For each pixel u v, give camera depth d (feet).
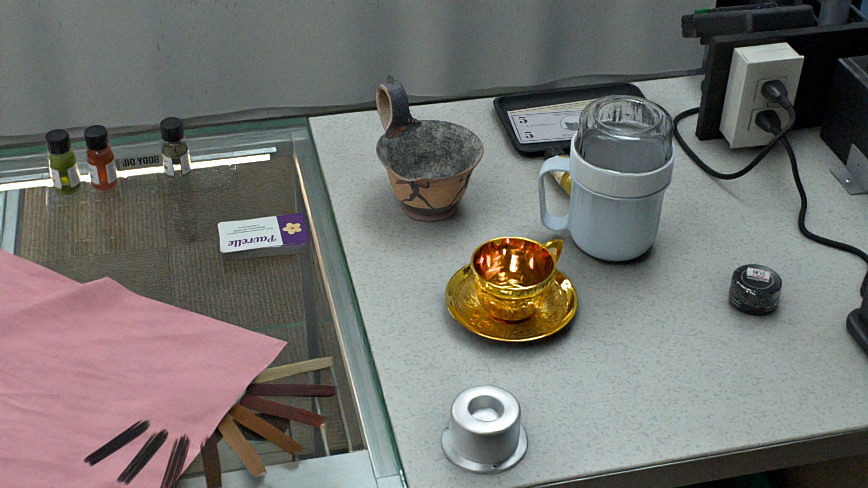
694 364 3.683
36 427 3.429
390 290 3.943
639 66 6.213
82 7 5.381
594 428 3.463
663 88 5.015
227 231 4.115
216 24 5.581
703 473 3.435
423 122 4.315
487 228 4.221
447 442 3.391
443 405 3.527
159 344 3.713
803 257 4.115
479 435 3.261
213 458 3.330
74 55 5.526
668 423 3.483
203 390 3.524
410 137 4.309
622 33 6.098
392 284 3.967
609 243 3.973
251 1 5.567
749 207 4.345
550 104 4.873
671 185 4.449
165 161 4.317
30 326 3.754
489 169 4.515
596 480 3.342
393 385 3.591
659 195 3.915
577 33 6.060
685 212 4.314
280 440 3.386
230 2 5.540
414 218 4.249
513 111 4.820
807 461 3.516
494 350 3.719
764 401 3.560
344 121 4.771
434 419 3.482
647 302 3.913
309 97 5.910
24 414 3.468
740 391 3.592
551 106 4.856
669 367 3.670
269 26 5.659
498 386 3.594
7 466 3.311
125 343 3.715
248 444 3.376
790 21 4.532
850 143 4.504
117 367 3.629
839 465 4.071
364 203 4.329
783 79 4.427
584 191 3.913
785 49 4.449
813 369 3.673
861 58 4.512
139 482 3.264
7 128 5.662
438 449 3.389
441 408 3.517
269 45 5.720
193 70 5.692
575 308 3.797
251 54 5.732
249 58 5.742
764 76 4.405
